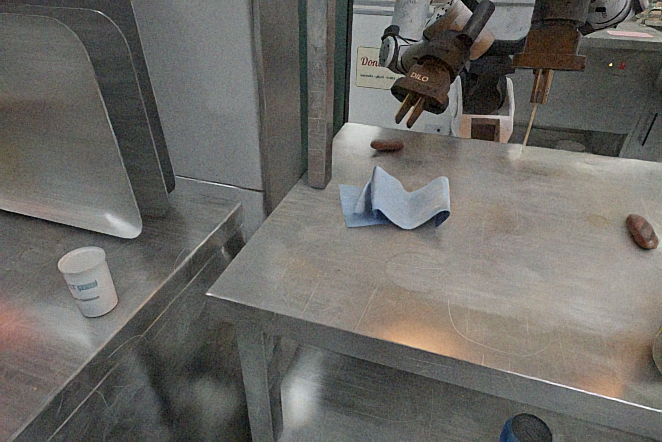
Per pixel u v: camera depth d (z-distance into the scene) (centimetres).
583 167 78.7
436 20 88.5
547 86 76.5
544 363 41.4
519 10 106.3
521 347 43.0
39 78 47.0
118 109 53.8
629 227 60.1
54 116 49.6
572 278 52.1
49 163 54.8
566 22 72.3
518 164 79.4
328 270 52.7
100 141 50.2
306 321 45.8
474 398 75.6
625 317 46.7
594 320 46.3
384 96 310.5
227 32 56.9
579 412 40.2
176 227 63.5
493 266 53.8
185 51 60.3
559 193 70.2
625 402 38.0
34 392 40.0
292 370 80.0
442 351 42.4
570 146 249.9
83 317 48.1
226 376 76.8
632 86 203.8
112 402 48.0
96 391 45.2
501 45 112.8
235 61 58.7
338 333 45.2
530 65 76.3
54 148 52.8
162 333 55.0
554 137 284.4
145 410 54.5
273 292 49.2
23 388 40.4
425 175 75.0
